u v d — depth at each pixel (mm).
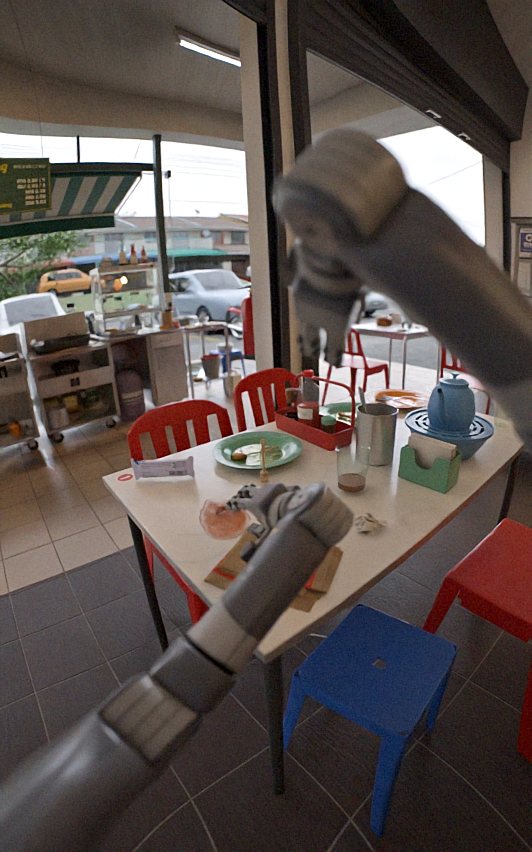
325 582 607
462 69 2195
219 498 882
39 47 2273
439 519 750
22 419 3520
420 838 690
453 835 692
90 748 241
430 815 721
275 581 401
